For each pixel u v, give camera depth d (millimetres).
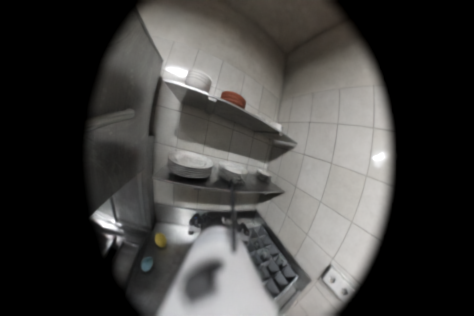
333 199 341
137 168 306
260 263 483
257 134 790
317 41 419
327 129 416
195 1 338
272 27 544
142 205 411
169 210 570
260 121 450
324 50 382
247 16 513
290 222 568
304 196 514
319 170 447
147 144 382
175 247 452
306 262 376
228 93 422
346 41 221
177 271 335
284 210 641
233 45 551
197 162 497
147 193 426
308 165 522
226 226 115
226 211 788
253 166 836
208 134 625
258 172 768
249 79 664
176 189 592
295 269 413
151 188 481
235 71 607
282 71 780
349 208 253
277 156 805
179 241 503
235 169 599
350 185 269
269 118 813
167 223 574
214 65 539
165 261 344
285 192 666
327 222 342
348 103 288
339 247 244
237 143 729
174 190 587
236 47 564
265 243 700
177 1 285
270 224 739
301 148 588
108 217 266
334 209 324
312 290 272
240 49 579
